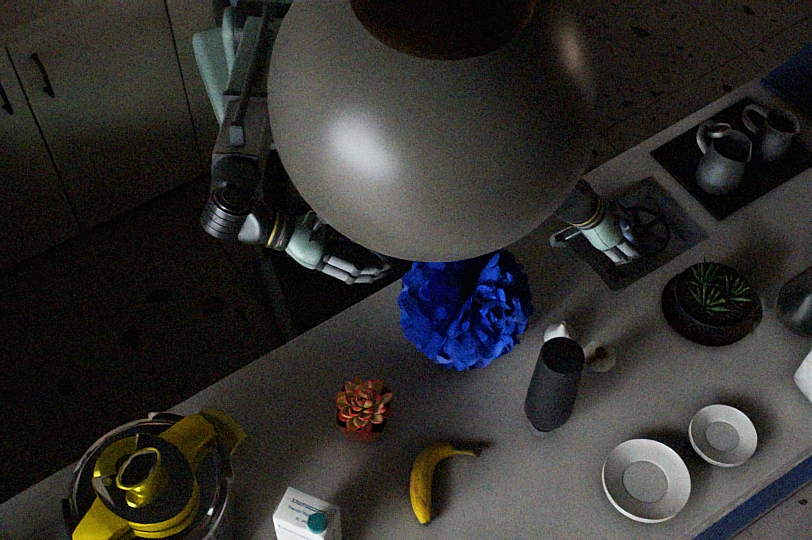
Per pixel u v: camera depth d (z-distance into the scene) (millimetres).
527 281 2021
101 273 3243
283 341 2951
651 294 2207
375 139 988
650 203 2369
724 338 2157
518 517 1961
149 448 1687
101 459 1730
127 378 3072
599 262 2291
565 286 2210
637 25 3818
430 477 1961
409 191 1006
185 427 1755
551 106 1005
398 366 2106
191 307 3194
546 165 1026
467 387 2088
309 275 2954
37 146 2843
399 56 970
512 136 992
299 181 1082
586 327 2163
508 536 1942
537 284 2211
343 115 994
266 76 1886
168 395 3050
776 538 2899
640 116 3613
